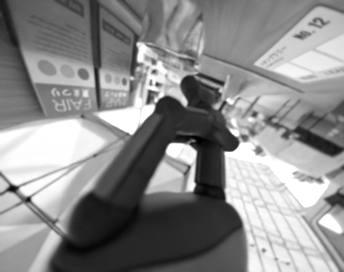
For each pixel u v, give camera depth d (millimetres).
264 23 92
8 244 899
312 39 82
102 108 263
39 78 140
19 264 828
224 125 60
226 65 240
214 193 53
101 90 236
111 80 246
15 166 1257
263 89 293
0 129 1303
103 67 214
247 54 158
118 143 2104
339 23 59
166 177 1849
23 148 1398
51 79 153
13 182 1185
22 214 1131
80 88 195
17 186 761
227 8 94
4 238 917
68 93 182
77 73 179
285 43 102
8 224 1031
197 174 64
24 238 1008
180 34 78
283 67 145
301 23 74
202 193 56
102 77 223
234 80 289
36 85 141
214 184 55
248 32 113
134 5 144
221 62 236
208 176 58
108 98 264
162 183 1772
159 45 81
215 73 348
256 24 97
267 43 116
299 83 168
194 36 77
